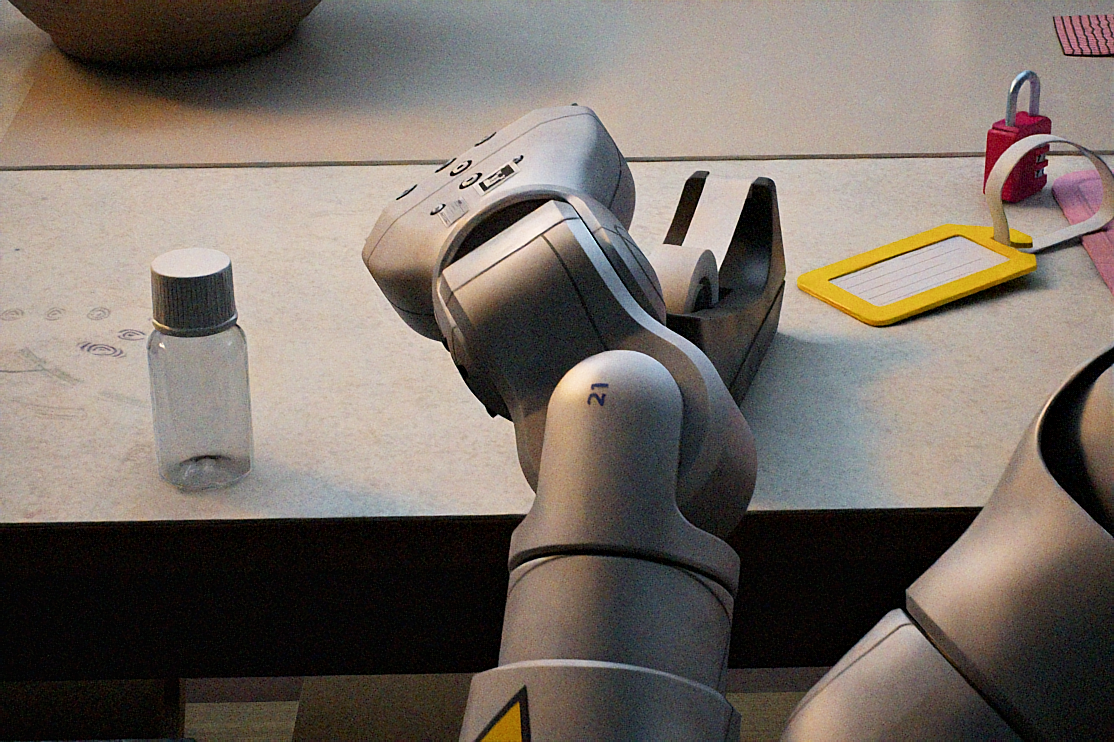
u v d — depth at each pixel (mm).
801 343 1007
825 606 971
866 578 965
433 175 758
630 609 592
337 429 936
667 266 923
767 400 957
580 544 599
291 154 1217
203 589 961
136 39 1318
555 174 703
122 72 1342
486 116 1269
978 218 1136
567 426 615
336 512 874
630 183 737
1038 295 1051
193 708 1818
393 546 875
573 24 1420
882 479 894
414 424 939
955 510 875
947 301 1036
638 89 1308
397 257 720
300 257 1097
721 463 615
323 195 1170
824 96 1295
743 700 1823
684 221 999
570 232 637
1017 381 971
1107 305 1041
